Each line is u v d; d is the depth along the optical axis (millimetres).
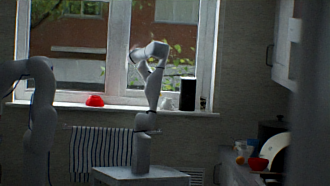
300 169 947
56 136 5913
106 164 5881
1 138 5794
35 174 3981
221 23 5909
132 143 5878
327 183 769
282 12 5654
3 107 5865
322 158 791
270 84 5980
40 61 3929
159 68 5560
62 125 5902
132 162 5557
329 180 763
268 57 5958
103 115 5920
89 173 5915
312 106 929
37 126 3888
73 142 5845
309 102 940
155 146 5970
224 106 5974
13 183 5927
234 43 5930
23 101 5936
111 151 5881
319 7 921
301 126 941
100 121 5923
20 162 5915
